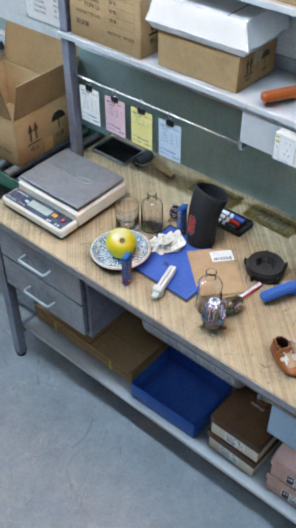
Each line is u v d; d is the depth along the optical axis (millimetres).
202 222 2166
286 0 1686
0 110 2483
